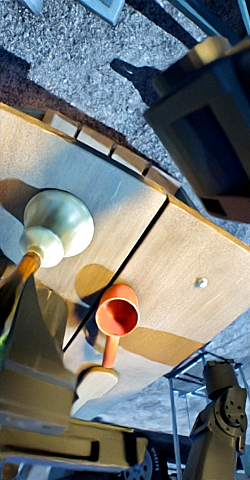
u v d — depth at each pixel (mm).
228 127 59
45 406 62
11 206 229
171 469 4145
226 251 250
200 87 54
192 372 1646
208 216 973
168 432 2584
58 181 215
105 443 76
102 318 283
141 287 279
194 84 55
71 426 76
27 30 623
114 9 573
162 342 337
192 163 89
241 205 81
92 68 689
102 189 218
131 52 659
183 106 66
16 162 205
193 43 634
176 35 625
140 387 423
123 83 716
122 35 630
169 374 1662
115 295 248
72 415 544
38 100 745
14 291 131
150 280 273
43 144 196
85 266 265
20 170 209
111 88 726
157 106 77
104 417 2282
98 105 759
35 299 108
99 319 274
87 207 228
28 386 65
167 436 2696
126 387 425
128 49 654
